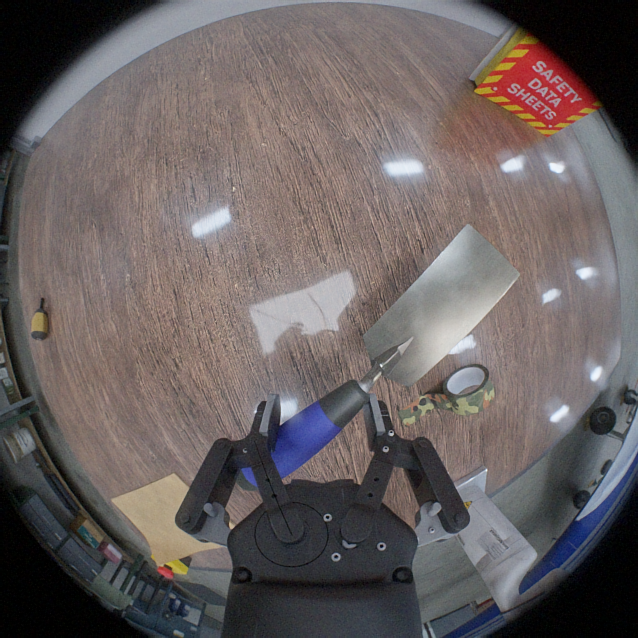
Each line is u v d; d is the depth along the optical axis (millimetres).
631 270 1357
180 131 237
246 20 201
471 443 313
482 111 254
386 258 274
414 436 302
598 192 285
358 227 268
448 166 265
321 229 266
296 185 259
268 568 55
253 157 251
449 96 249
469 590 1890
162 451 284
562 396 326
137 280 258
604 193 1195
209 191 253
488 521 214
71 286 248
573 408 337
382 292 278
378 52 233
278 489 86
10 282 932
